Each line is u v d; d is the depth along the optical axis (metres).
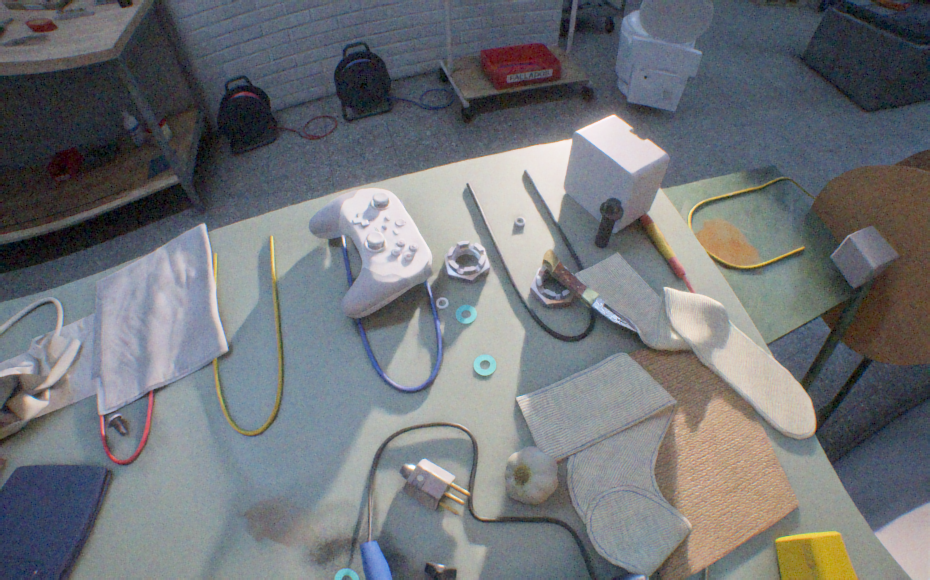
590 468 0.378
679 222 0.545
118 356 0.425
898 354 0.621
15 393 0.377
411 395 0.421
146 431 0.380
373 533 0.348
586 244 0.523
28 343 0.435
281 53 1.934
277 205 1.789
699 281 0.495
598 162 0.489
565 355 0.445
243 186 1.862
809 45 2.669
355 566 0.330
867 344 0.684
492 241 0.521
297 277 0.496
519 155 0.609
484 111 2.134
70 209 1.553
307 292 0.484
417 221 0.541
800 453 0.375
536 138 2.017
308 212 0.551
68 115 1.659
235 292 0.484
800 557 0.289
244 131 1.937
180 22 1.577
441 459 0.387
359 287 0.437
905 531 0.478
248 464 0.376
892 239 0.593
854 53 2.373
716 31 2.896
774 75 2.565
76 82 1.572
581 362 0.440
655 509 0.344
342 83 1.945
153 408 0.399
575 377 0.424
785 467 0.369
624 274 0.495
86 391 0.402
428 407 0.415
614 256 0.509
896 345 0.622
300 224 0.540
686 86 2.351
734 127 2.146
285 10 1.759
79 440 0.371
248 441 0.388
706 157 1.984
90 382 0.408
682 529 0.329
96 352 0.426
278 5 1.724
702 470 0.372
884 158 2.114
